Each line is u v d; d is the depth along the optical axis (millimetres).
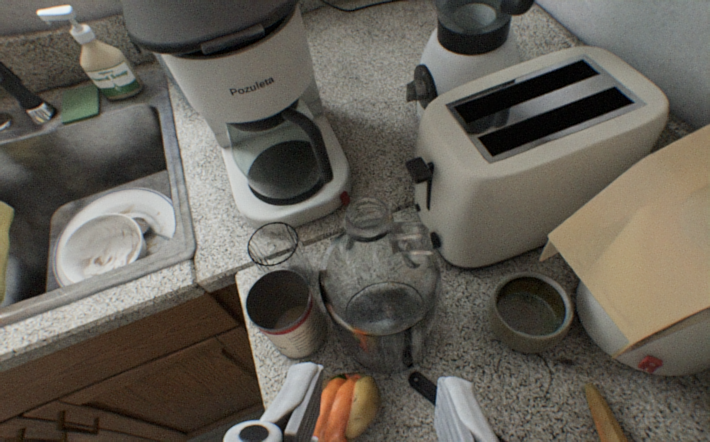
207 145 788
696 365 449
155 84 905
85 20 877
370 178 700
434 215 550
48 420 844
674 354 434
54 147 886
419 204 601
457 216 491
